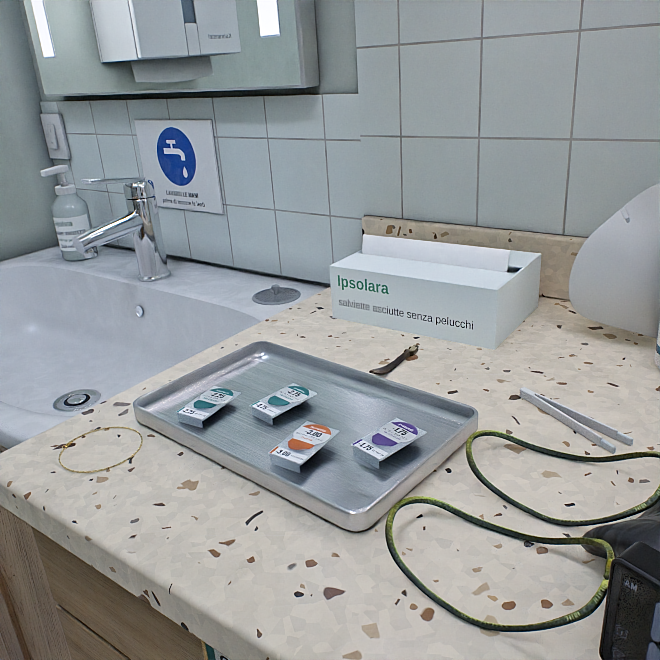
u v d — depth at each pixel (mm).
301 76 792
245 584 357
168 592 362
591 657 301
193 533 399
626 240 562
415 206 792
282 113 864
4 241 1191
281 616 335
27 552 757
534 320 667
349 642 318
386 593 345
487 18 663
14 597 853
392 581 352
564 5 617
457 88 708
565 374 556
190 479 451
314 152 855
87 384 1001
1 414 640
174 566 374
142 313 1011
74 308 1129
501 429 483
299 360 593
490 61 676
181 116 981
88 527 411
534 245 709
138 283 1006
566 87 641
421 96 736
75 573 498
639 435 464
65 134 1173
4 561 824
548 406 496
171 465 468
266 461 458
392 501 401
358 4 743
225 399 528
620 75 609
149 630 450
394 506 379
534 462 443
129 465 472
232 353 598
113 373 1025
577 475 427
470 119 711
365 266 676
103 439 507
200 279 998
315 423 501
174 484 447
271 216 942
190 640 416
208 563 374
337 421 501
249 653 330
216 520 409
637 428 473
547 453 447
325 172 855
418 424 490
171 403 546
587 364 570
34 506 441
